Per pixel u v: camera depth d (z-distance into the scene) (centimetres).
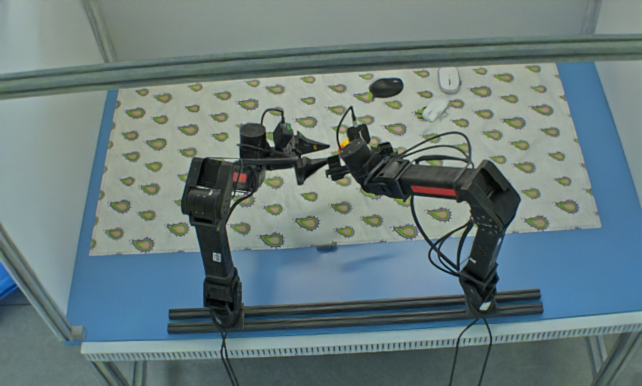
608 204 194.6
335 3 216.4
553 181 199.9
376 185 163.3
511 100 217.5
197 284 188.5
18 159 162.6
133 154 214.3
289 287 186.5
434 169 154.3
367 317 178.2
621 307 176.9
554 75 222.5
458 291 182.9
